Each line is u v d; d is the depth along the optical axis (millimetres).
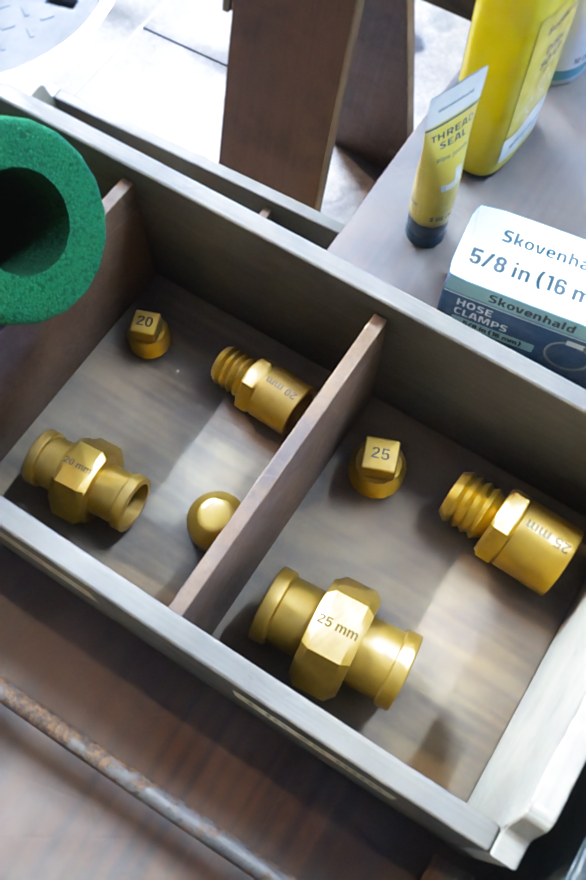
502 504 474
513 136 584
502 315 510
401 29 995
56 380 524
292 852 442
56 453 479
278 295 497
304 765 459
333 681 426
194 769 458
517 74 522
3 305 379
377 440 487
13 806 449
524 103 556
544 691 421
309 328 509
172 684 475
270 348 548
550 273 499
